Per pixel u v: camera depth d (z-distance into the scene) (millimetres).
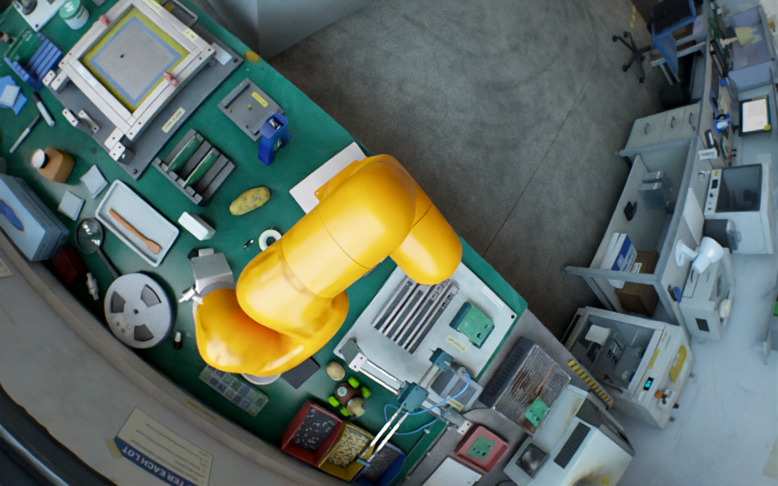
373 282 845
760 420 870
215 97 704
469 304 890
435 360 742
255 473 617
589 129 2143
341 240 270
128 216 643
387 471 841
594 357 2003
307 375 783
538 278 1980
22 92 504
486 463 1035
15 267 460
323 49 1520
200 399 706
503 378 977
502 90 1871
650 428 1428
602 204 2191
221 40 698
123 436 417
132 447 413
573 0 2145
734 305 1370
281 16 1147
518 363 972
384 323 820
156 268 672
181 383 690
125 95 581
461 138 1778
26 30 432
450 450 985
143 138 637
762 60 1731
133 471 370
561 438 956
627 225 2011
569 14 2115
